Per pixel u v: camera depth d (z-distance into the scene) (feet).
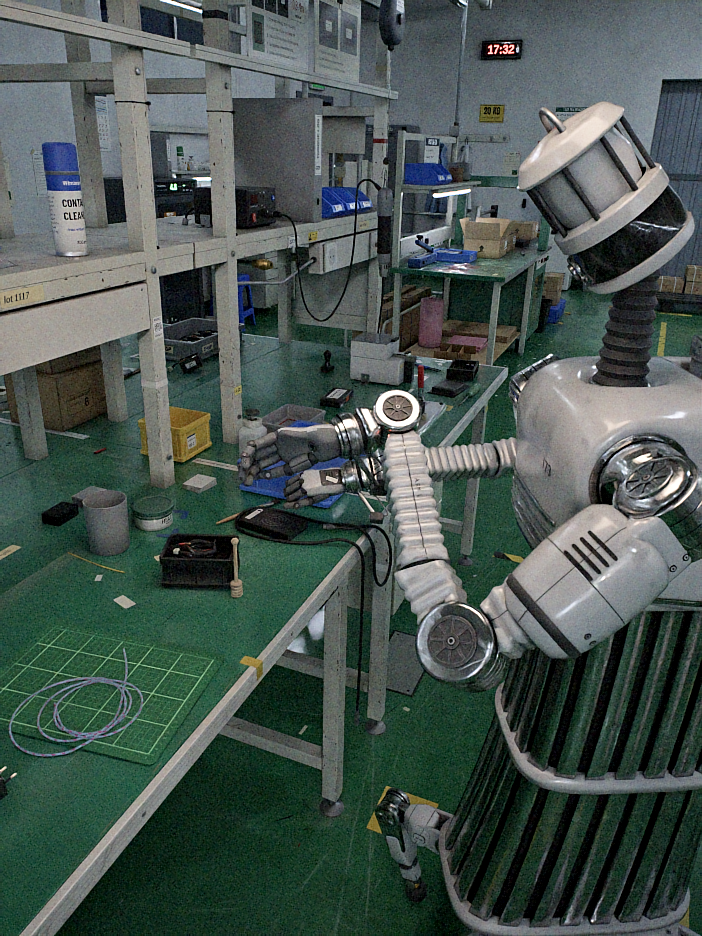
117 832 2.643
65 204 4.209
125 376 7.800
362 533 4.751
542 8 26.715
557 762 3.686
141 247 4.621
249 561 4.395
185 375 7.936
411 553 2.890
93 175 5.733
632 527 2.492
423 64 28.975
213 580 4.075
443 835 4.561
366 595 6.449
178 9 6.356
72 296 4.228
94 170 5.733
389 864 5.467
